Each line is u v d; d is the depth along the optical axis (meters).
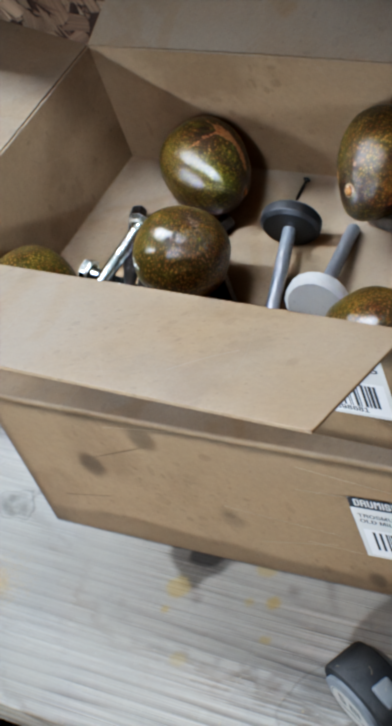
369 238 1.048
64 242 1.144
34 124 1.081
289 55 1.032
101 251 1.129
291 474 0.955
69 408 1.021
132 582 1.112
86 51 1.124
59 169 1.120
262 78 1.061
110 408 1.007
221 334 0.821
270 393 0.748
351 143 0.981
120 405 1.007
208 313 0.850
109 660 1.066
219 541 1.082
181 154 1.078
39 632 1.104
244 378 0.767
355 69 1.009
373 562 1.003
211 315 0.846
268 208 1.040
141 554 1.130
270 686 1.009
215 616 1.067
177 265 0.977
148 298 0.879
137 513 1.105
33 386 1.047
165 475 1.034
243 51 1.052
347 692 0.918
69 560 1.147
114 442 1.029
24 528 1.186
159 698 1.029
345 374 0.760
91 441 1.043
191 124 1.092
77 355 0.813
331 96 1.042
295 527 1.011
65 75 1.106
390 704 0.902
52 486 1.135
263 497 0.996
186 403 0.747
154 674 1.045
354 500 0.943
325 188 1.103
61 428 1.048
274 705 0.997
